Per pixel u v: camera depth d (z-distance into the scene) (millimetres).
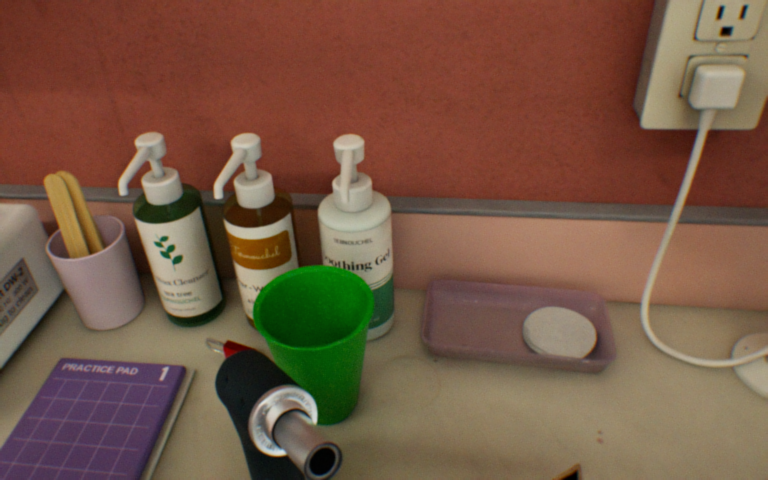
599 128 475
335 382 426
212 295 557
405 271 572
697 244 497
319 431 295
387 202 485
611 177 497
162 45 505
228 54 498
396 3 449
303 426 299
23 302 548
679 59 401
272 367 349
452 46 460
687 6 382
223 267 614
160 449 458
